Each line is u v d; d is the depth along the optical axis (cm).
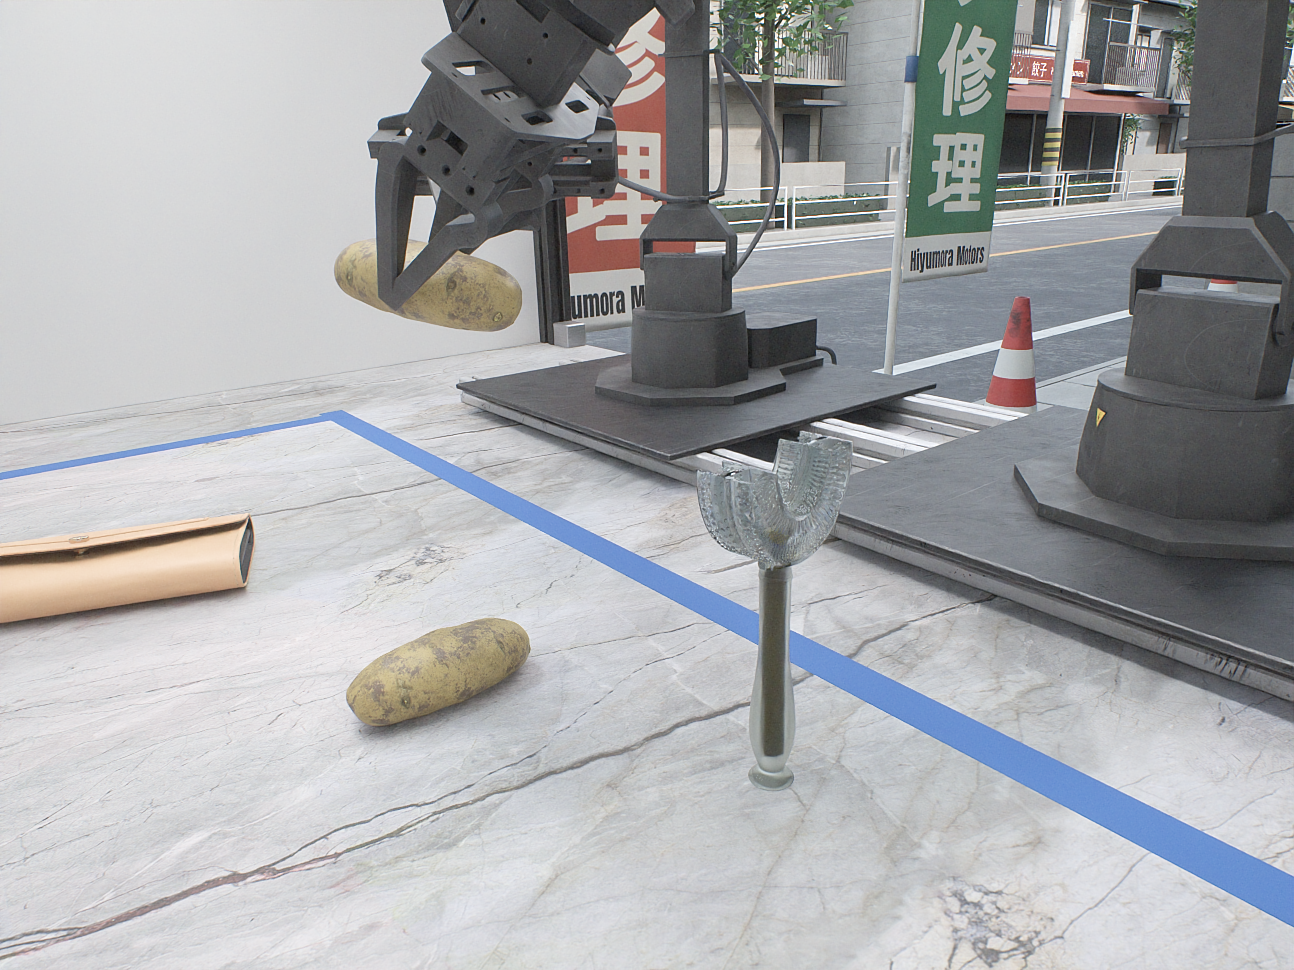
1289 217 430.5
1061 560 53.6
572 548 66.4
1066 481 64.1
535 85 38.0
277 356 122.5
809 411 87.7
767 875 35.2
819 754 42.4
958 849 36.3
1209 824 37.3
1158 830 37.1
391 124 56.3
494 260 139.5
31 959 32.4
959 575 59.1
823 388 96.7
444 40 35.6
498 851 36.8
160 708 47.5
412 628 55.2
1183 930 32.3
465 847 37.1
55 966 32.0
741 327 95.4
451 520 72.4
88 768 42.8
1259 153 52.8
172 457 91.1
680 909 33.7
